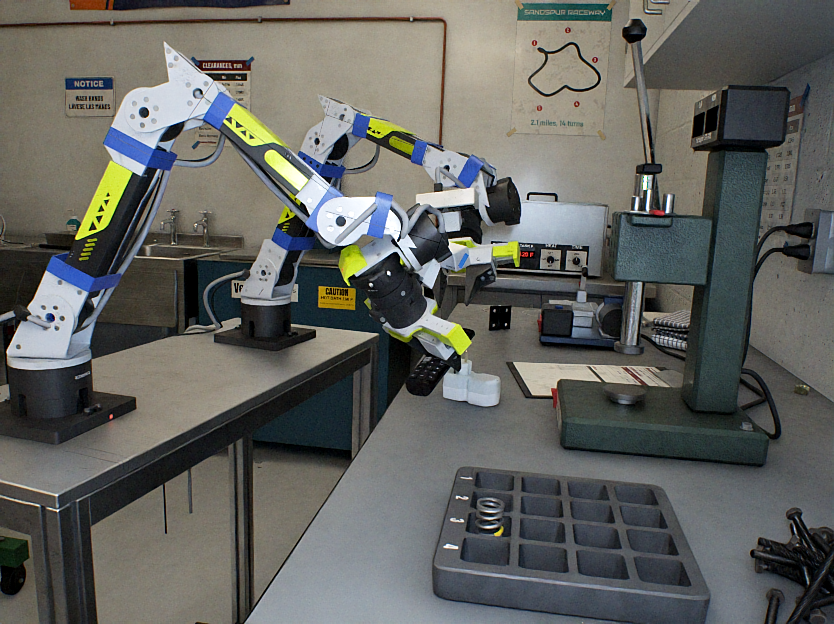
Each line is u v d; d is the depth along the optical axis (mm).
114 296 2954
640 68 930
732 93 795
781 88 788
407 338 843
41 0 3415
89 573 675
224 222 3458
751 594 566
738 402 1120
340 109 1116
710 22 1078
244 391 969
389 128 1081
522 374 1230
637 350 922
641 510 656
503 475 724
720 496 757
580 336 1488
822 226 1152
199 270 2903
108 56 3407
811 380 1249
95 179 3537
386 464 814
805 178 1338
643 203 866
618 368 1300
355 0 3156
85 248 759
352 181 3310
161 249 3432
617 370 1285
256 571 2155
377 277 773
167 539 2322
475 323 1714
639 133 3051
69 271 763
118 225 757
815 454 895
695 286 931
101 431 790
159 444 763
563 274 2862
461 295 2728
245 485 1528
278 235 1209
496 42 3085
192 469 2904
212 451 868
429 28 3123
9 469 674
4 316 759
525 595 530
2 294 3050
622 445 866
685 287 2303
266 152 747
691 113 2370
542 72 3072
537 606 531
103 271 799
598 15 2989
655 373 1260
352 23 3177
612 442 868
